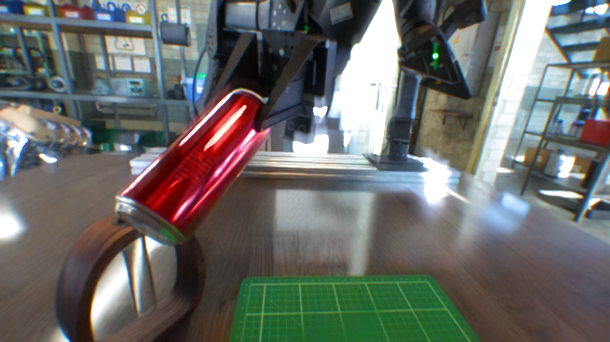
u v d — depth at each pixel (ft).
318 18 1.032
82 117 16.883
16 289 1.084
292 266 1.343
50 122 5.533
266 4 1.277
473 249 1.596
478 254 1.549
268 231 1.639
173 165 0.581
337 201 2.127
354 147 7.953
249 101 0.757
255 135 0.746
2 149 5.078
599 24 9.809
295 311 1.069
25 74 16.712
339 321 1.038
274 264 1.349
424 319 1.072
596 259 1.575
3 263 1.219
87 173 2.337
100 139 8.220
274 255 1.418
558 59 19.631
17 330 0.916
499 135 8.577
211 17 1.684
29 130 5.192
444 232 1.768
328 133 7.416
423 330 1.022
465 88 1.485
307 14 1.051
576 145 7.509
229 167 0.666
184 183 0.571
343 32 0.986
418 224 1.851
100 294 1.092
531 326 1.081
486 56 9.087
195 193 0.583
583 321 1.121
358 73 7.481
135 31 7.535
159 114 18.344
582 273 1.437
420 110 13.300
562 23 11.475
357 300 1.146
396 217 1.930
